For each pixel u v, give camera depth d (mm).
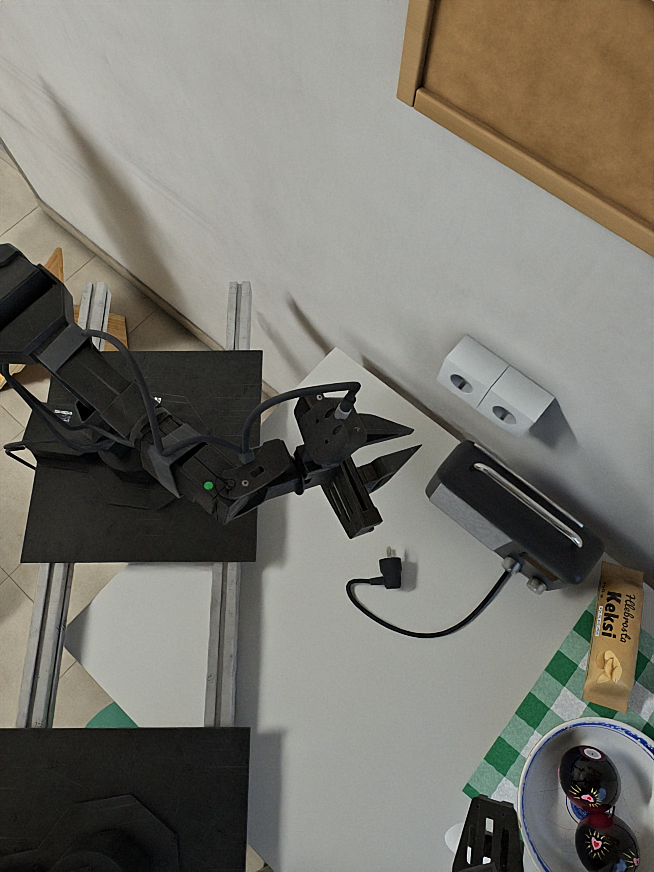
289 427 1038
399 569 922
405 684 894
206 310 1663
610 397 718
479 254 687
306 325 1226
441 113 541
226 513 513
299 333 1290
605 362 677
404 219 734
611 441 786
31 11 1013
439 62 512
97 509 942
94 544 923
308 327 1227
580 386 743
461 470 849
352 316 1043
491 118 518
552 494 1027
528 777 819
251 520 935
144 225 1471
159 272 1704
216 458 521
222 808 800
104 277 2030
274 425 1040
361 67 597
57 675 893
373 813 837
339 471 541
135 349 1934
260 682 897
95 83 1052
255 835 829
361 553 962
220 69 764
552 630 920
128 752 824
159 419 532
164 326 1963
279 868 815
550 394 799
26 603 1661
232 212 1062
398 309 913
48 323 553
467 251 697
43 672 866
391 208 736
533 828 805
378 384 1065
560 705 877
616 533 972
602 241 553
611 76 422
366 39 566
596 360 685
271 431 1036
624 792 830
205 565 957
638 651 902
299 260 1022
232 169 942
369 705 885
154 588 945
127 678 900
